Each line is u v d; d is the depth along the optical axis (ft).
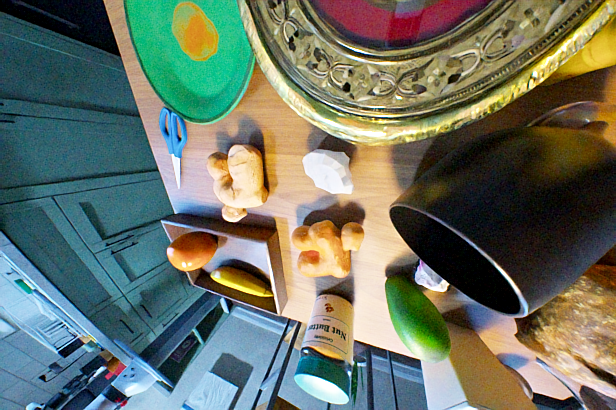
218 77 0.545
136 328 3.176
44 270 1.990
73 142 2.115
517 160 0.221
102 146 2.408
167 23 0.516
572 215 0.176
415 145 0.477
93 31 2.180
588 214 0.173
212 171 0.596
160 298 3.612
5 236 1.661
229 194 0.604
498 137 0.268
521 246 0.182
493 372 0.522
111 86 2.389
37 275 1.904
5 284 2.422
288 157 0.611
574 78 0.325
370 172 0.548
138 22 0.503
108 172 2.523
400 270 0.671
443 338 0.475
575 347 0.402
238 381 4.387
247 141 0.633
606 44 0.226
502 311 0.250
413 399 4.220
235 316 6.213
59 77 1.905
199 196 0.848
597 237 0.173
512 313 0.226
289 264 0.853
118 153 2.610
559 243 0.174
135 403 3.738
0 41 1.497
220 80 0.547
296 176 0.633
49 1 1.787
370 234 0.643
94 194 2.385
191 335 5.079
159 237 3.457
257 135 0.610
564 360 0.427
